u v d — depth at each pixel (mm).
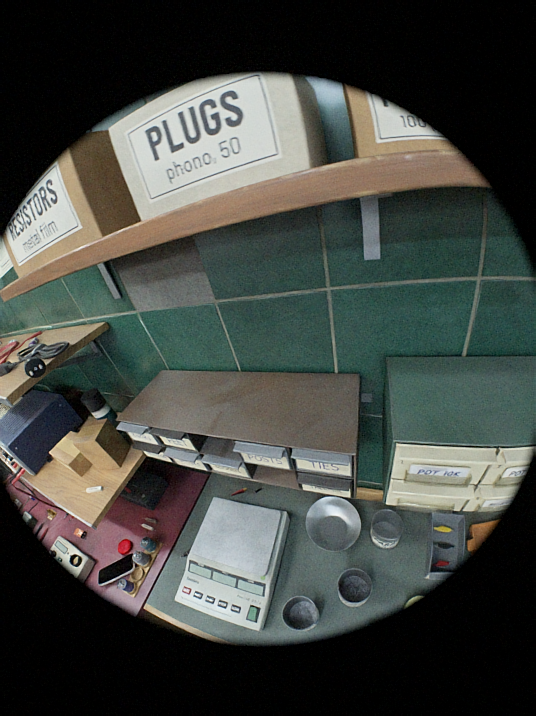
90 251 208
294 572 560
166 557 701
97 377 760
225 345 500
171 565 628
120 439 664
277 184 136
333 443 330
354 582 504
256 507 654
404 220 282
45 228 246
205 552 582
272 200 142
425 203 263
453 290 308
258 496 752
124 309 531
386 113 131
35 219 242
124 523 821
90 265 219
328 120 243
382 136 142
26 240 270
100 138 206
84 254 213
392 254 310
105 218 227
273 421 387
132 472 630
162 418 456
